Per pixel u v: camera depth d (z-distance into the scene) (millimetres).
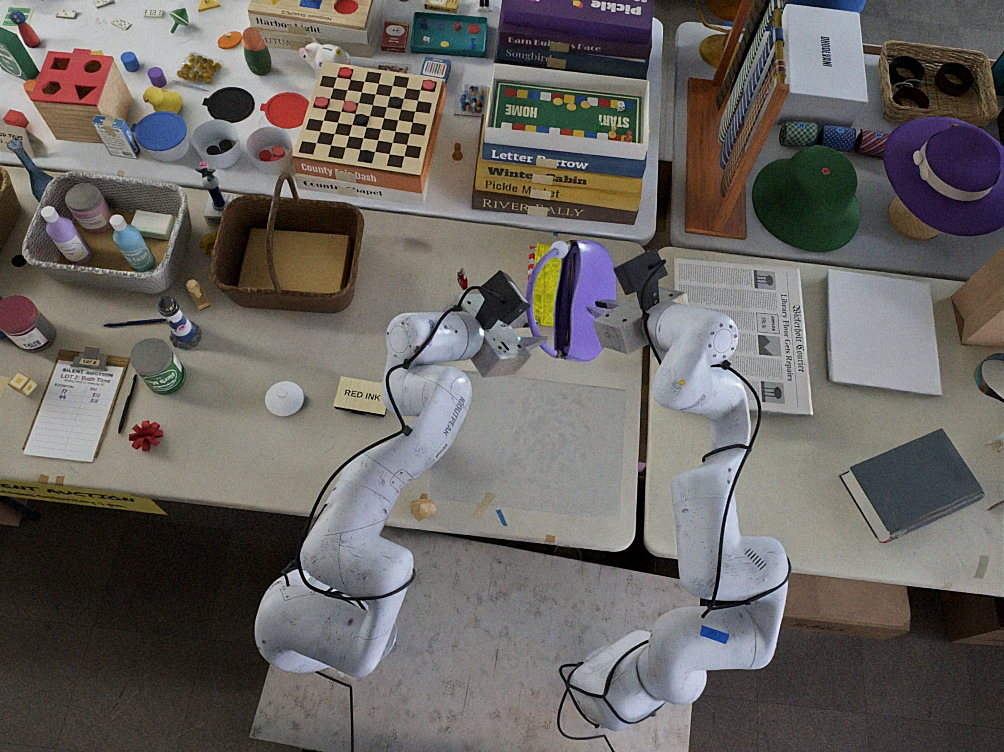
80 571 2335
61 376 1784
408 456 1120
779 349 1889
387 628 1096
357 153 1947
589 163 1880
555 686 1652
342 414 1792
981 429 1876
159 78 2112
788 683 2330
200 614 2307
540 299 1914
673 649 1111
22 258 1895
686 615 1135
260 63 2133
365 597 1065
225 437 1754
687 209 2061
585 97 1932
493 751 1595
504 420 1811
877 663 2369
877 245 2073
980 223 1892
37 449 1714
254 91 2152
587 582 1742
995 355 1932
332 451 1756
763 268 1980
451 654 1664
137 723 2182
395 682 1636
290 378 1820
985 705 2339
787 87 1619
